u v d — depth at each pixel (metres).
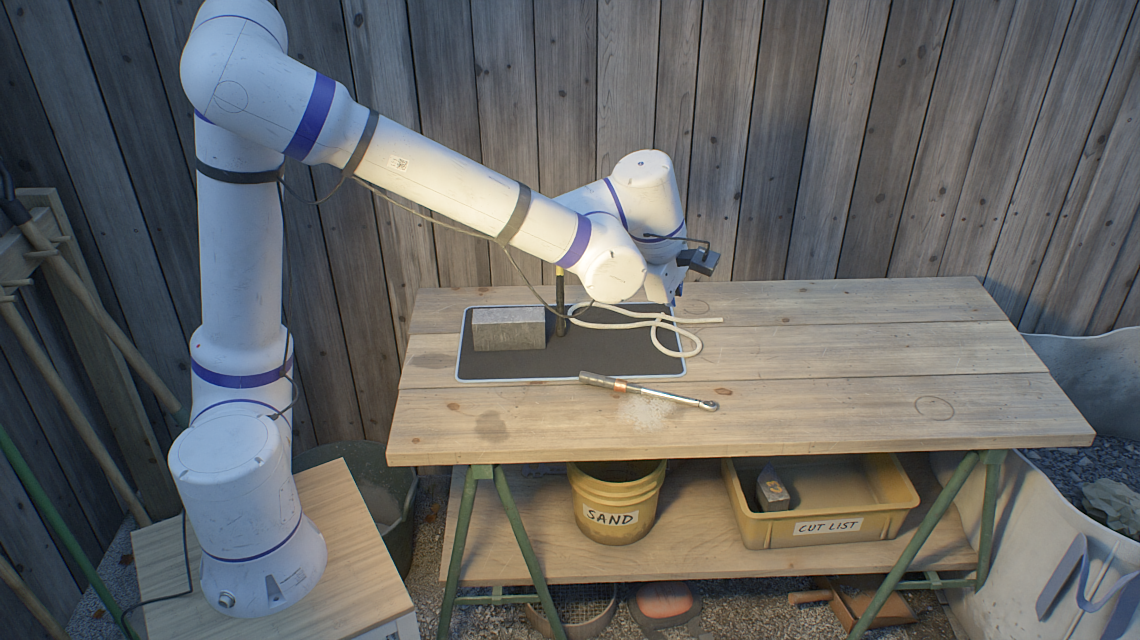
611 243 1.239
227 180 1.158
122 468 2.507
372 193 2.096
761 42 1.908
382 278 2.225
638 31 1.880
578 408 1.785
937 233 2.219
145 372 2.079
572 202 1.359
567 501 2.237
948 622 2.289
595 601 2.333
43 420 2.129
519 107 1.970
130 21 1.820
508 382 1.856
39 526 2.104
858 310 2.092
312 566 1.365
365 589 1.370
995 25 1.907
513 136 2.011
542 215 1.196
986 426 1.742
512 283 2.251
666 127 2.015
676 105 1.984
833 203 2.154
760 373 1.884
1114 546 1.686
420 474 2.650
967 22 1.901
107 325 1.994
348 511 1.507
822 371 1.891
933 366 1.907
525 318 1.910
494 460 1.695
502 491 1.796
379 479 2.473
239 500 1.212
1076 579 1.771
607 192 1.363
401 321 2.308
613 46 1.896
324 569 1.402
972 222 2.205
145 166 2.014
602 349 1.949
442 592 2.361
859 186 2.130
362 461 2.454
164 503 2.535
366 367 2.395
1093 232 2.218
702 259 1.451
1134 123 2.043
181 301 2.239
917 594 2.363
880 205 2.163
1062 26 1.915
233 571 1.290
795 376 1.876
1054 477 2.400
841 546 2.116
